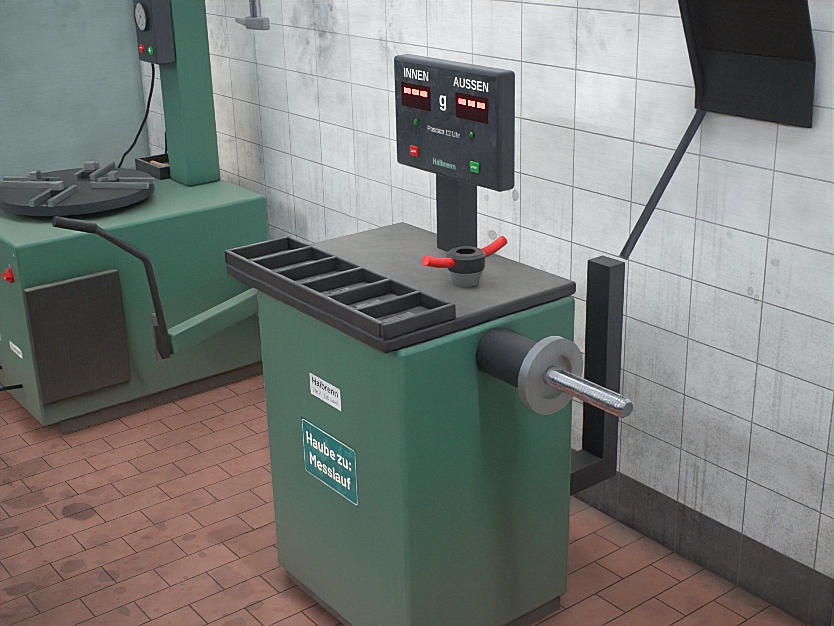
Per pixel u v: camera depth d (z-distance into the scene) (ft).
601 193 9.434
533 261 10.316
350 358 7.740
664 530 9.775
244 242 12.809
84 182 12.781
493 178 8.160
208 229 12.485
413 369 7.339
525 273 8.309
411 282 8.190
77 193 12.329
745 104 8.015
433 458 7.667
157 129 16.077
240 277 8.557
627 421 9.825
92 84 15.683
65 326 11.655
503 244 8.217
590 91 9.263
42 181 12.602
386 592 8.104
